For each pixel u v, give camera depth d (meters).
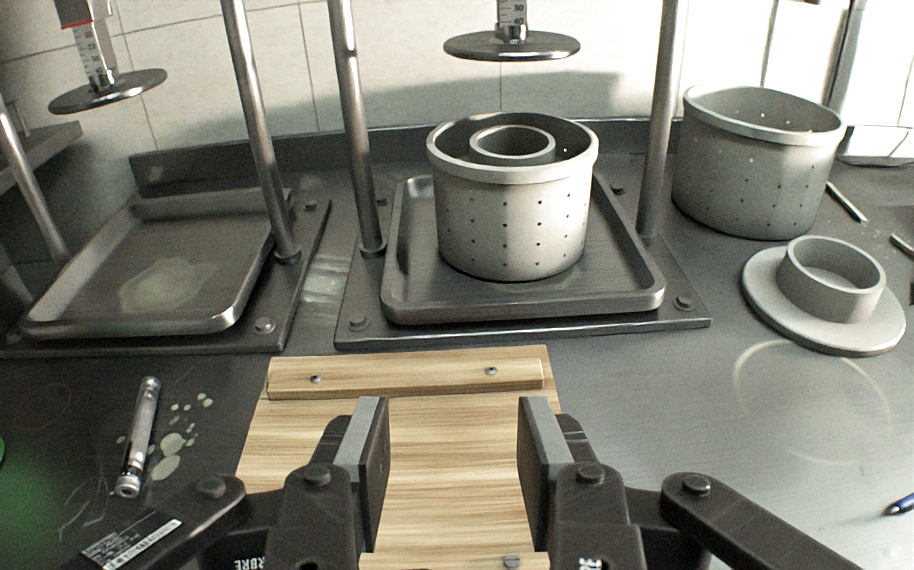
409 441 0.379
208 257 0.609
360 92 0.488
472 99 0.799
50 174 0.832
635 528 0.070
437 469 0.358
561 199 0.486
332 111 0.802
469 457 0.365
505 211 0.484
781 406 0.400
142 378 0.464
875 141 0.812
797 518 0.318
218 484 0.086
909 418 0.372
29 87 0.734
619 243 0.576
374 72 0.768
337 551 0.066
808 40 0.732
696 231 0.630
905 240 0.598
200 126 0.803
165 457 0.389
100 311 0.531
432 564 0.289
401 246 0.575
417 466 0.361
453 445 0.374
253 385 0.454
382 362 0.447
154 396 0.428
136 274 0.588
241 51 0.451
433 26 0.730
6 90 0.731
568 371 0.452
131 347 0.483
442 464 0.361
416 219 0.653
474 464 0.360
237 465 0.384
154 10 0.686
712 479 0.089
